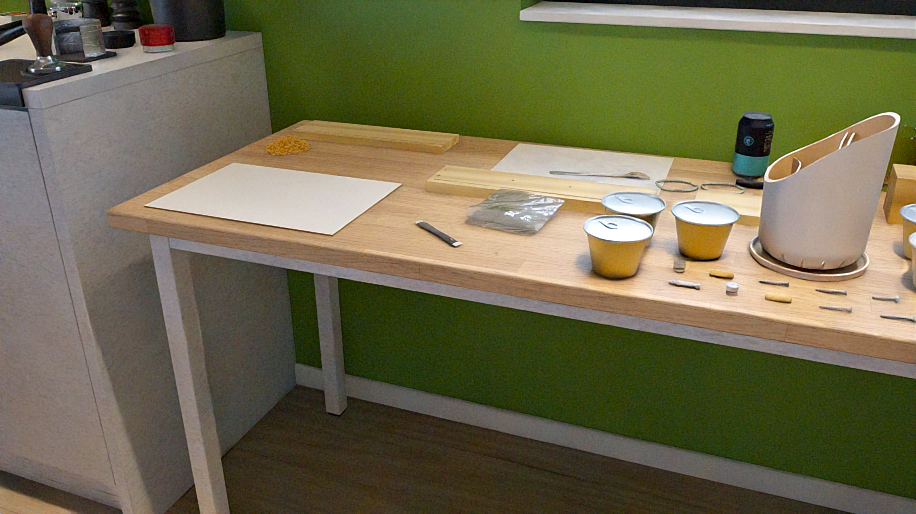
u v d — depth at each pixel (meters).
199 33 1.607
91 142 1.325
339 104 1.716
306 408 1.983
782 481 1.656
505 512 1.641
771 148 1.418
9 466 1.756
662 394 1.696
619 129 1.508
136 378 1.511
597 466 1.770
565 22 1.468
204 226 1.179
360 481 1.732
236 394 1.830
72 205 1.308
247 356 1.849
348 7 1.619
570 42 1.478
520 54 1.523
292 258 1.140
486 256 1.069
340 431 1.896
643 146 1.503
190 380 1.385
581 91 1.507
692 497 1.675
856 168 0.930
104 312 1.409
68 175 1.291
